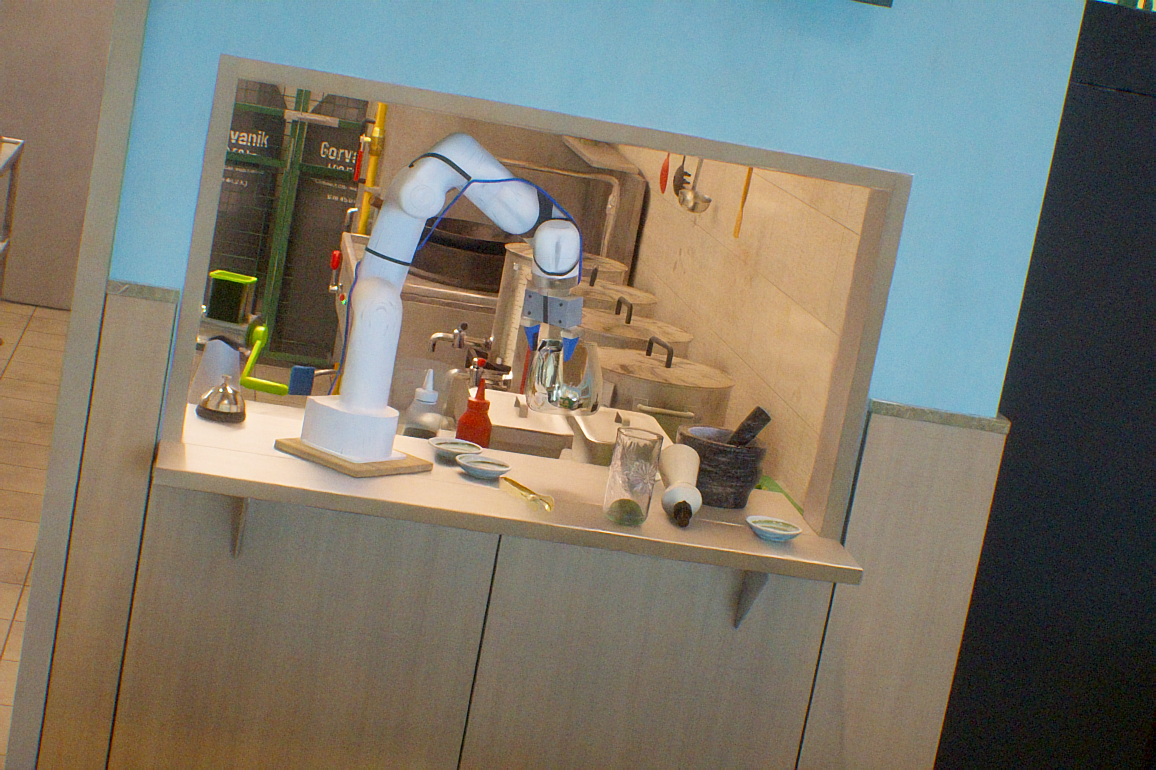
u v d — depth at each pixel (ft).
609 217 22.640
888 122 12.890
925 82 12.873
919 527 13.316
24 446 24.634
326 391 30.126
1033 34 12.898
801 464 15.712
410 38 12.461
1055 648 14.946
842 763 13.543
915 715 13.543
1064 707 15.036
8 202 26.035
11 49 31.332
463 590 13.039
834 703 13.462
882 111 12.874
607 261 21.595
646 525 12.831
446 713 13.169
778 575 13.263
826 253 15.901
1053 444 14.668
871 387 13.181
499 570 13.043
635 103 12.687
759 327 17.434
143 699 12.925
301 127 30.428
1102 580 14.894
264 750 13.074
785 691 13.408
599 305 19.454
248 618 12.911
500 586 13.062
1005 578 14.805
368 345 12.849
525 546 13.035
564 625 13.156
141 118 12.362
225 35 12.333
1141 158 14.371
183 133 12.406
